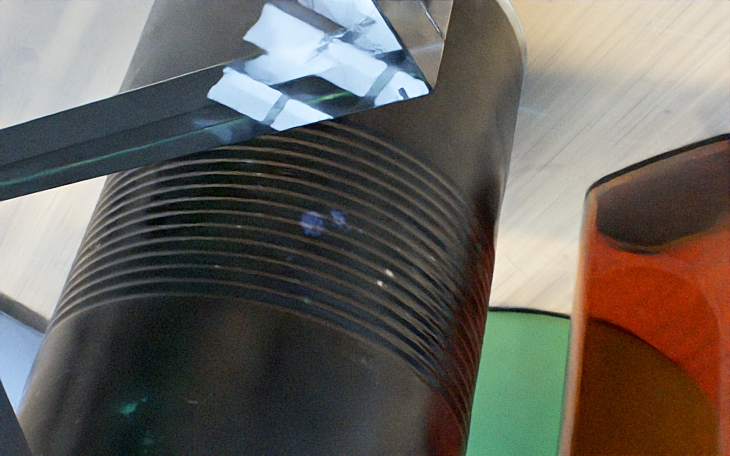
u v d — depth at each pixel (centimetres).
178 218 28.2
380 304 27.6
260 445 24.7
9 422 12.6
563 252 43.7
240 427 24.8
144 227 28.5
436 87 31.6
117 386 25.6
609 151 39.6
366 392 26.3
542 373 44.5
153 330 26.3
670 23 35.4
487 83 33.4
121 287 27.5
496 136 33.3
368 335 27.0
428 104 31.2
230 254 27.2
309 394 25.6
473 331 30.3
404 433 26.6
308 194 28.4
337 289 27.2
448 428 28.1
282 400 25.4
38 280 50.4
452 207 30.4
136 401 25.2
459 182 31.0
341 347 26.5
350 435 25.6
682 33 35.6
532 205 42.1
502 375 44.6
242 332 26.1
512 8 35.7
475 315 30.5
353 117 29.9
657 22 35.5
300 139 29.2
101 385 25.8
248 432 24.8
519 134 39.7
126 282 27.6
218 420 24.9
